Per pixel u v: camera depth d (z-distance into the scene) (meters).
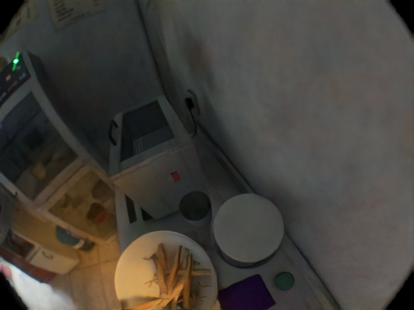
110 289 0.789
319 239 0.192
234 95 0.283
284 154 0.218
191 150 0.309
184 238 0.326
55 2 0.324
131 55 1.017
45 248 0.621
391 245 0.061
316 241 0.201
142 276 0.299
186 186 0.380
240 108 0.284
